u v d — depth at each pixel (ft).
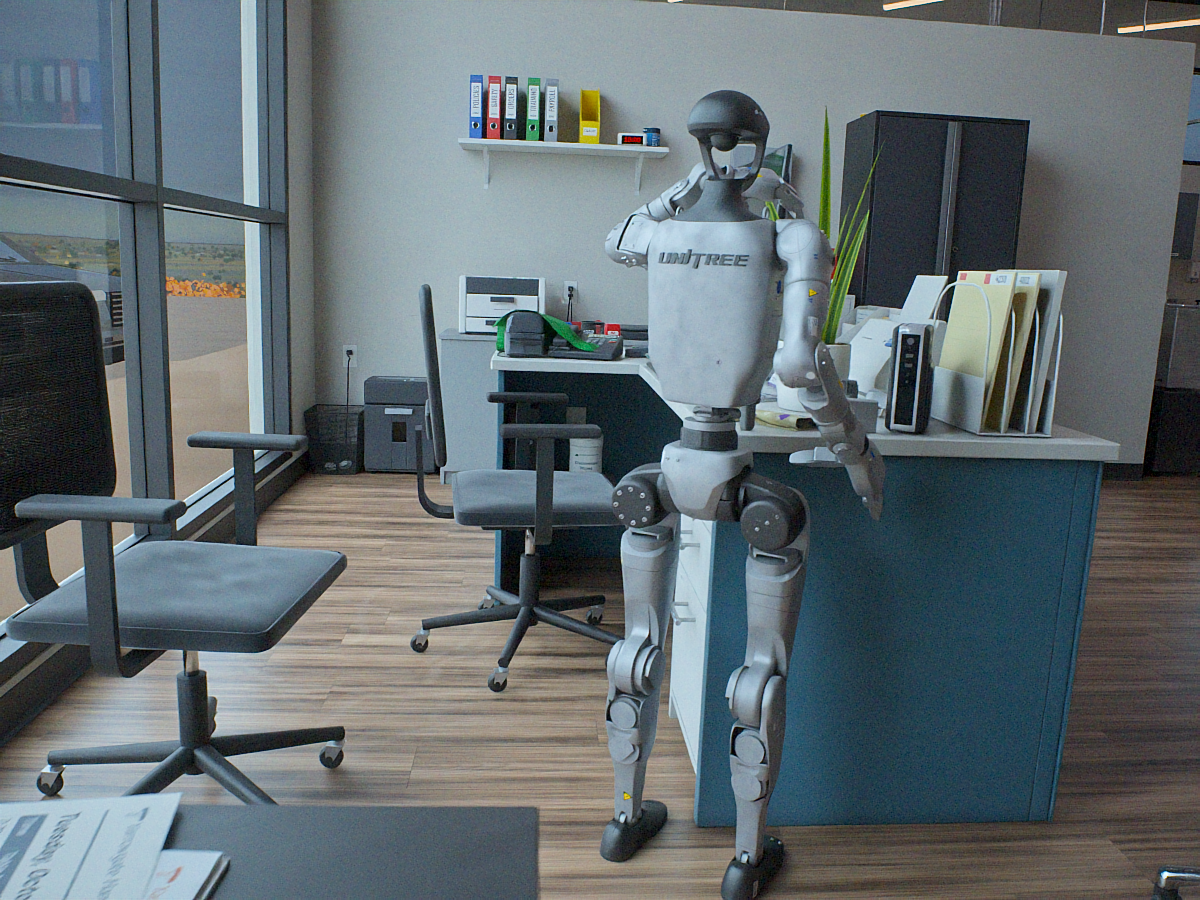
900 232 14.930
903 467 5.657
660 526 5.533
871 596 5.794
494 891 1.487
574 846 5.753
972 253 15.071
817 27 15.662
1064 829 6.090
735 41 15.614
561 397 9.222
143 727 6.959
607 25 15.429
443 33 15.274
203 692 5.846
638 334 14.827
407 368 16.223
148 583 5.509
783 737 5.343
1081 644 9.318
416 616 9.428
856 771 6.008
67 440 5.852
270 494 13.522
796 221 4.686
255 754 6.660
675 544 5.525
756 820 5.299
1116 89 16.189
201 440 6.444
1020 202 14.975
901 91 15.948
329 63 15.235
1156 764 6.966
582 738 7.103
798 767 5.973
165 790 6.146
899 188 14.802
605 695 7.842
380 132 15.488
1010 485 5.727
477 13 15.254
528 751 6.878
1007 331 5.904
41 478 5.566
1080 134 16.289
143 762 5.918
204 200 10.570
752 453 5.576
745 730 5.252
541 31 15.375
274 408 14.503
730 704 5.171
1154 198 16.587
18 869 1.443
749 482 5.026
